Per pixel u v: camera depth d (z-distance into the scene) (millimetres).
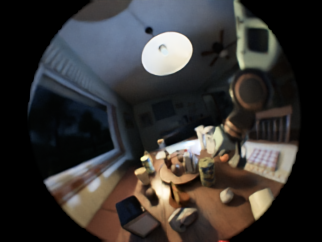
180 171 360
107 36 298
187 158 330
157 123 2957
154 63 469
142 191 261
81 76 384
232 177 154
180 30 511
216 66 1518
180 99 3231
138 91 2029
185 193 180
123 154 1177
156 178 384
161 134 2346
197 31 500
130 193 425
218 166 287
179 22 370
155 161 672
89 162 434
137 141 2291
